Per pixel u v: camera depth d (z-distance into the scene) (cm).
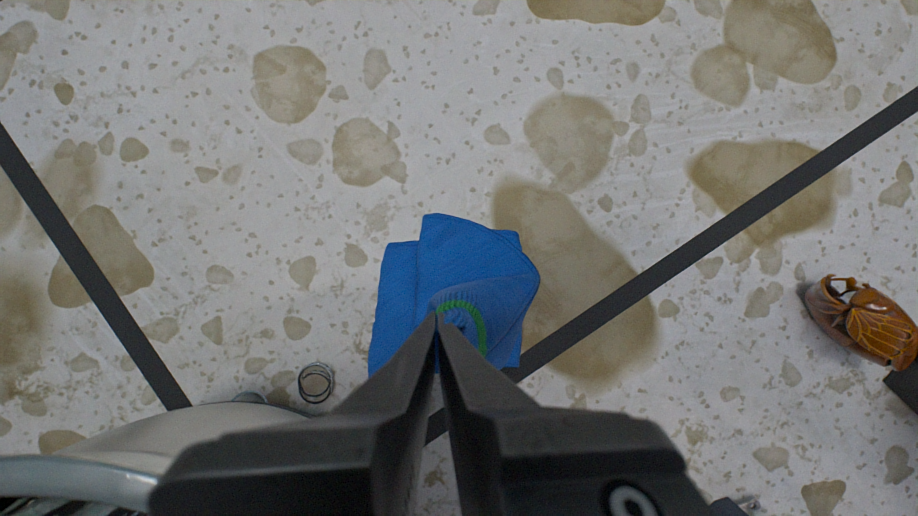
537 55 21.3
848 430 22.3
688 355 21.8
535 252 21.4
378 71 20.9
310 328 20.9
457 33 21.1
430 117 21.1
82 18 20.2
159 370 20.6
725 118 21.8
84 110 20.3
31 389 20.3
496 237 20.4
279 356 20.9
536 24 21.3
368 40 20.9
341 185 20.9
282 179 20.8
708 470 22.0
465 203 21.2
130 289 20.5
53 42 20.2
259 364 20.8
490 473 5.3
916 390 20.7
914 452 22.5
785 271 22.0
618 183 21.6
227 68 20.6
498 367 18.0
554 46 21.3
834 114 22.1
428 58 21.0
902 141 22.3
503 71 21.2
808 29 22.0
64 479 8.4
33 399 20.3
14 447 20.3
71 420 20.4
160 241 20.5
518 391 7.4
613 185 21.6
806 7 21.9
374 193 21.0
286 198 20.8
